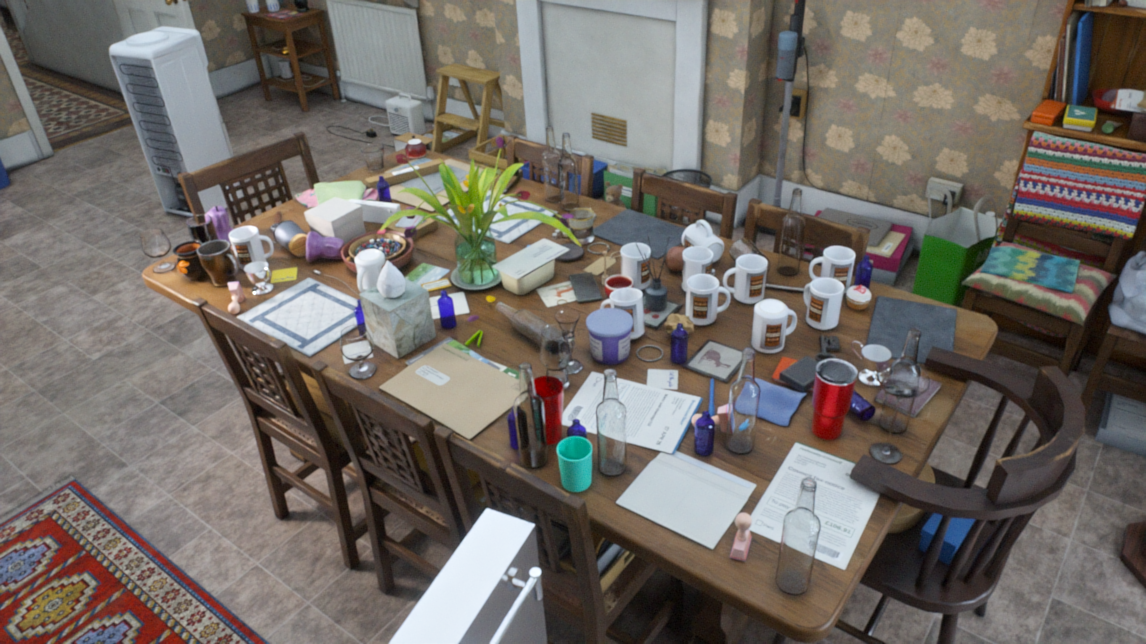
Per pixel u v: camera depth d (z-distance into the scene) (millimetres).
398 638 1120
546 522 1733
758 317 2127
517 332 2291
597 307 2378
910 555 1987
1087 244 2975
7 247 4421
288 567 2591
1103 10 2968
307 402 2202
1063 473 1726
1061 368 2860
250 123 5807
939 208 3860
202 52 4323
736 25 3761
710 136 4130
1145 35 3030
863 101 3833
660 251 2617
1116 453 2862
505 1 4499
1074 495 2712
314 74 6178
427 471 2273
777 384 2064
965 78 3517
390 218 2275
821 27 3784
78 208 4783
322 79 6073
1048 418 1857
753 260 2364
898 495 1709
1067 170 2912
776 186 4167
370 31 5561
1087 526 2604
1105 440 2895
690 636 2339
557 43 4411
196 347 3590
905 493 1698
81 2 6164
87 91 6545
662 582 2494
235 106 6110
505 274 2429
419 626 1134
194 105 4345
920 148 3779
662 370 2126
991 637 2298
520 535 1260
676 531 1686
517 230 2768
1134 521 2613
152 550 2658
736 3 3710
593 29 4229
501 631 1138
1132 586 2415
